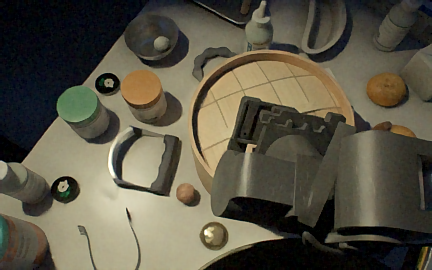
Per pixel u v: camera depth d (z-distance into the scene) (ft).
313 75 2.073
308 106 1.906
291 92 1.944
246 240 2.185
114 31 5.868
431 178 0.894
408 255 4.663
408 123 2.455
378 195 0.809
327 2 2.777
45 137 2.414
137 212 2.242
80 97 2.196
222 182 1.033
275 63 2.087
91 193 2.283
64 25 5.909
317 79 2.060
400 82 2.437
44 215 2.234
